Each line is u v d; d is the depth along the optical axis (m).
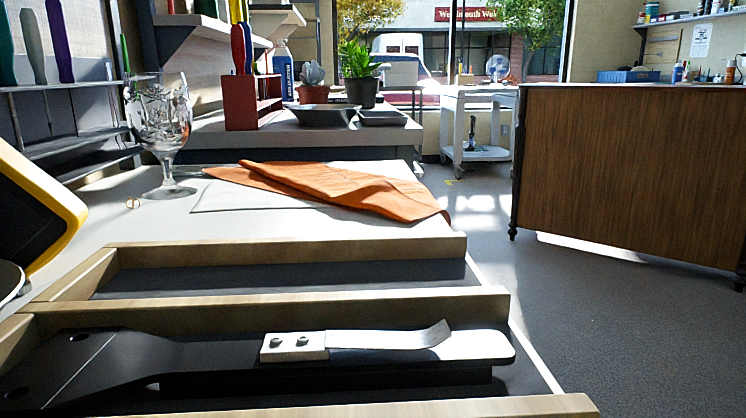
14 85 0.413
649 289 2.195
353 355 0.208
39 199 0.330
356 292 0.259
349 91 1.289
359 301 0.251
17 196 0.327
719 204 2.138
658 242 2.333
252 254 0.337
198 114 1.207
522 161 2.689
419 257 0.345
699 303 2.061
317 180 0.627
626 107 2.292
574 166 2.512
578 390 1.515
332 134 0.864
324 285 0.304
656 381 1.555
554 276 2.342
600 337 1.810
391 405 0.172
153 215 0.495
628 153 2.331
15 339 0.226
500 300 0.255
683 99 2.138
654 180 2.284
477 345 0.214
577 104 2.433
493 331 0.227
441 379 0.204
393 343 0.210
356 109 0.913
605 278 2.314
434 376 0.204
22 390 0.187
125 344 0.220
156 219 0.482
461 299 0.254
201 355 0.209
